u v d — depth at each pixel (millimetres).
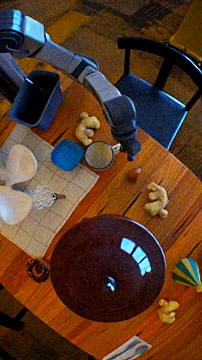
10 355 1492
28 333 1489
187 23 1066
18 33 366
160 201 680
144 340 689
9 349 1503
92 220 439
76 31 1563
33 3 1648
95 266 389
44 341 1471
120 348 693
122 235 422
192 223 696
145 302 416
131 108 444
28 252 753
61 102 765
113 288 345
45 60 506
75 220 740
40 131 769
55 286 441
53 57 513
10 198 750
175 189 708
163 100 997
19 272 755
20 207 756
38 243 750
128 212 722
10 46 390
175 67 1456
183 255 693
